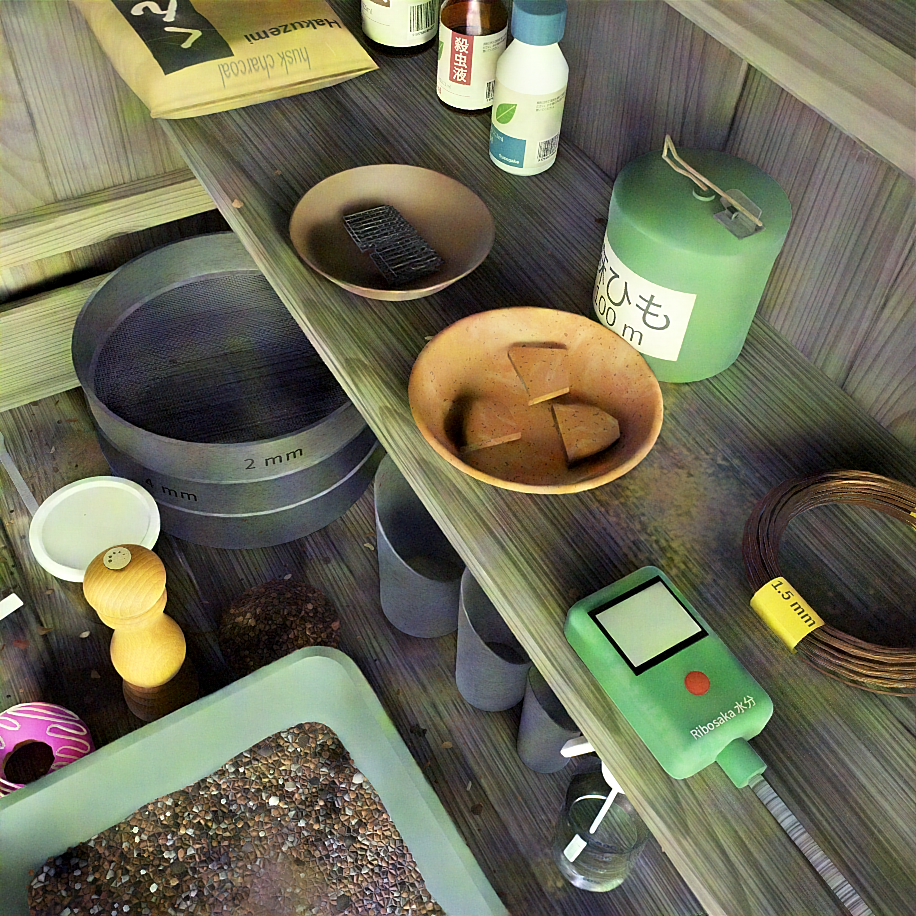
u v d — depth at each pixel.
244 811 0.864
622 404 0.588
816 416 0.600
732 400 0.605
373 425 0.596
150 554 0.798
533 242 0.688
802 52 0.230
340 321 0.631
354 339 0.621
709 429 0.590
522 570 0.522
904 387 0.579
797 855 0.438
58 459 1.096
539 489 0.524
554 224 0.702
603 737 0.470
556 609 0.508
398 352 0.616
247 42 0.738
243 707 0.862
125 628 0.800
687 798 0.451
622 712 0.468
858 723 0.478
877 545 0.544
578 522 0.543
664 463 0.571
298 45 0.749
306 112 0.771
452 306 0.644
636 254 0.556
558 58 0.680
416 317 0.636
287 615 0.954
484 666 0.875
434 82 0.807
